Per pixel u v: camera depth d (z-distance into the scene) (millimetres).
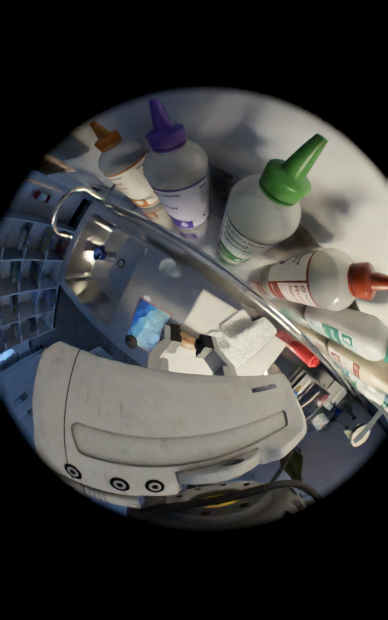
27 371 818
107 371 52
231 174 110
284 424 74
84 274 694
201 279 516
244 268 197
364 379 101
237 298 525
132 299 535
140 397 52
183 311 539
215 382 81
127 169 79
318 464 385
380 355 53
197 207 126
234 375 103
